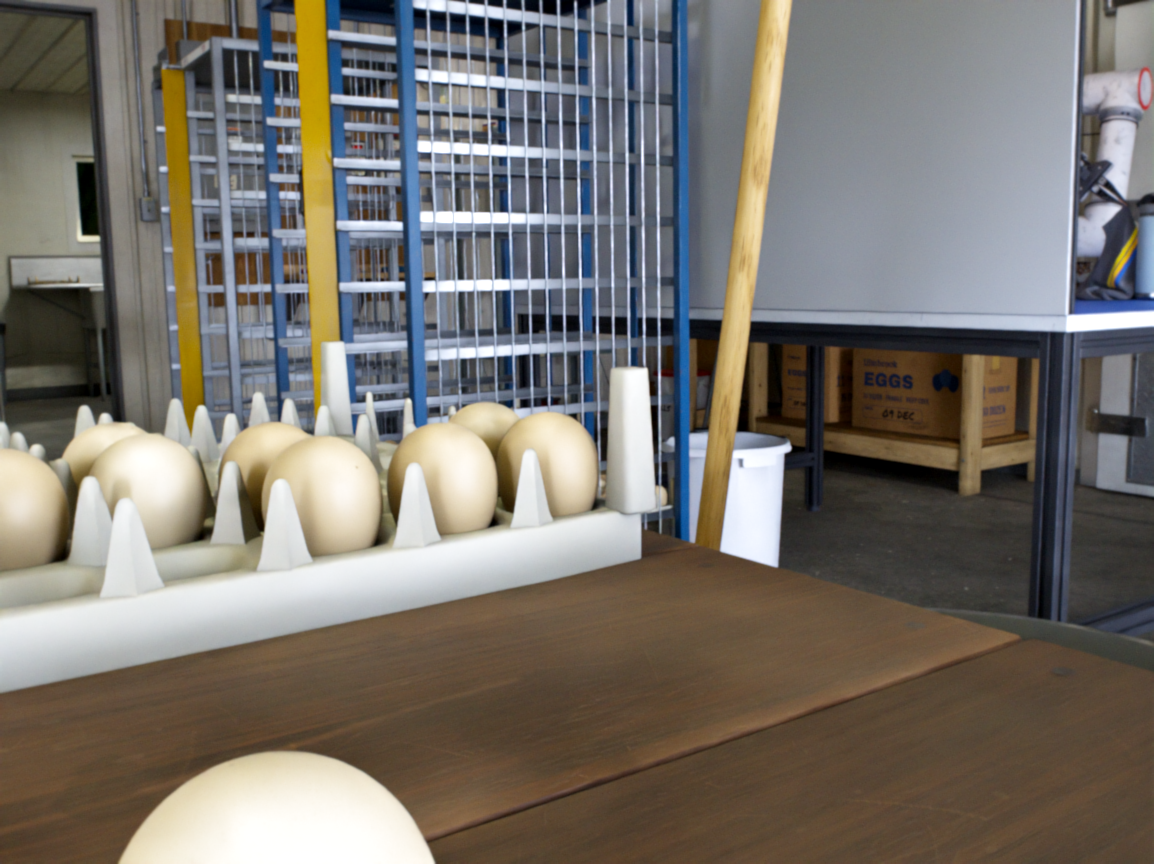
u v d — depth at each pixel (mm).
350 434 697
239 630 360
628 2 2396
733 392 891
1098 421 4322
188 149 3185
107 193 4812
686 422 2368
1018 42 1865
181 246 3198
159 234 4984
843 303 2251
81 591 366
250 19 5107
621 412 446
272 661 344
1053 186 1839
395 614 391
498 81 2049
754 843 229
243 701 311
